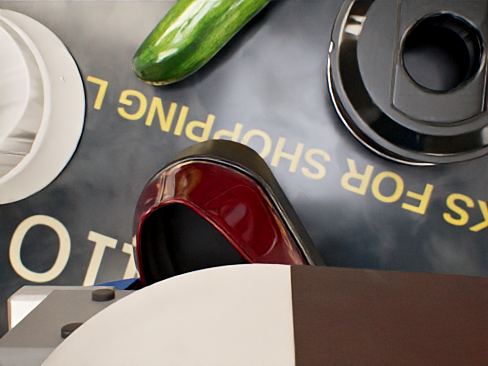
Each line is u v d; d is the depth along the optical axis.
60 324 0.132
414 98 0.233
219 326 0.063
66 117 0.278
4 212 0.297
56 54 0.280
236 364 0.053
